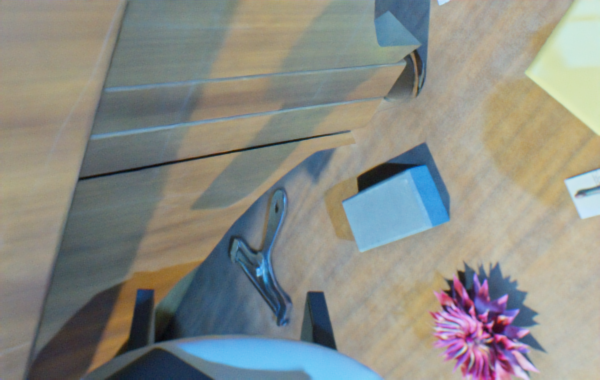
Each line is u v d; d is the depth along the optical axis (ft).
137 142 0.360
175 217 0.447
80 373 0.572
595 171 1.214
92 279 0.450
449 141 1.541
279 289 2.198
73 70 0.196
